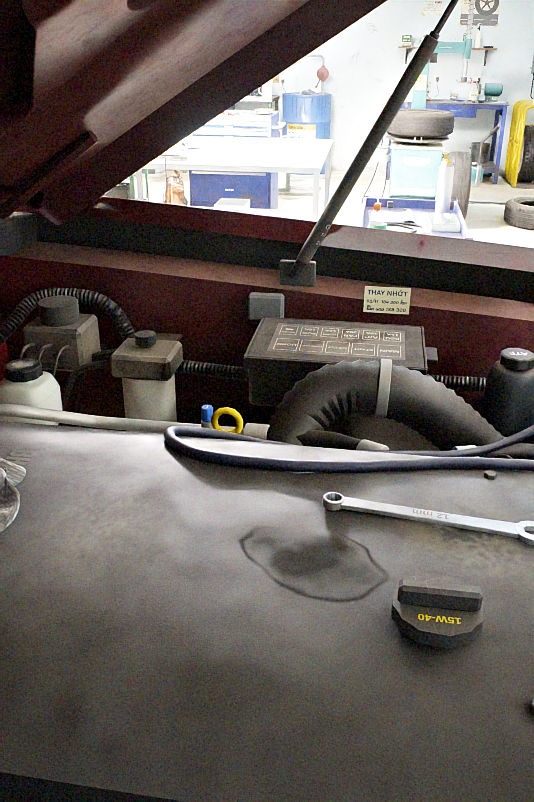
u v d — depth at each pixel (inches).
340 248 52.29
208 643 19.24
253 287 48.66
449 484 26.19
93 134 42.69
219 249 53.92
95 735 17.39
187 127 47.95
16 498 23.91
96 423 37.68
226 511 24.39
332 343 43.29
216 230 50.75
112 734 17.39
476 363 48.60
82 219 54.44
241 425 34.75
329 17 43.77
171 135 48.35
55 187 51.16
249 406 52.63
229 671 18.51
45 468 26.66
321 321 46.69
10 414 35.45
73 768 16.93
